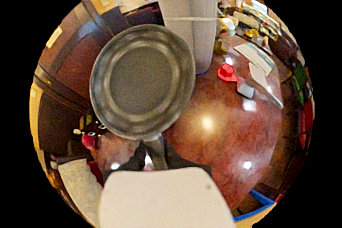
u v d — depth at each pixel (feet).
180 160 0.312
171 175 0.214
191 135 0.652
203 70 0.764
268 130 0.494
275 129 0.463
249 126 0.570
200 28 0.362
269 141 0.454
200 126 0.663
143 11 1.790
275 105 0.537
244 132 0.566
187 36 0.434
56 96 1.014
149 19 2.306
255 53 0.811
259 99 0.617
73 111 1.941
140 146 0.385
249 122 0.581
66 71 1.114
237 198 0.336
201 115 0.690
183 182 0.183
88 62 1.744
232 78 0.720
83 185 0.311
